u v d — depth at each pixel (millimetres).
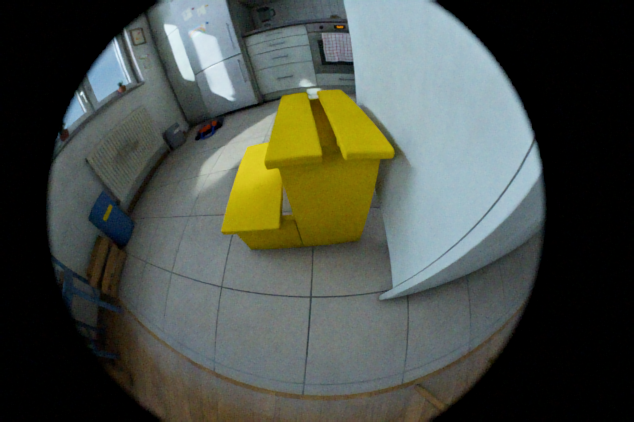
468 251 91
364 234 524
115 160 657
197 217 704
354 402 190
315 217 402
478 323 181
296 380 278
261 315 425
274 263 522
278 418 174
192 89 1250
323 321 390
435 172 155
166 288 502
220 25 624
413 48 91
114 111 524
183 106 1415
